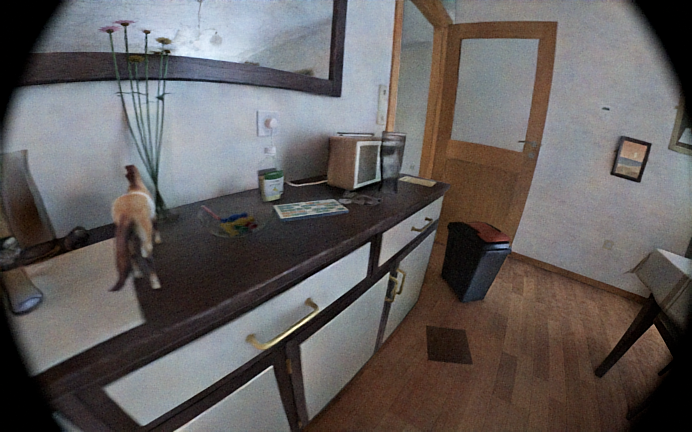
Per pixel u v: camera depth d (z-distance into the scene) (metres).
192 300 0.254
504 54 1.415
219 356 0.285
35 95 0.237
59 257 0.264
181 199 0.569
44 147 0.278
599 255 1.459
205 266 0.324
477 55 1.551
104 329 0.177
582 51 1.182
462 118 1.799
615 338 0.969
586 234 1.513
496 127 1.633
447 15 1.538
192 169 0.573
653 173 1.058
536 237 1.819
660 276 0.541
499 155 1.664
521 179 1.591
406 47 3.306
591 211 1.455
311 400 0.569
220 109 0.582
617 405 0.602
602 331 1.045
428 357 1.035
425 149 2.120
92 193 0.382
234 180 0.689
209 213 0.508
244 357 0.326
